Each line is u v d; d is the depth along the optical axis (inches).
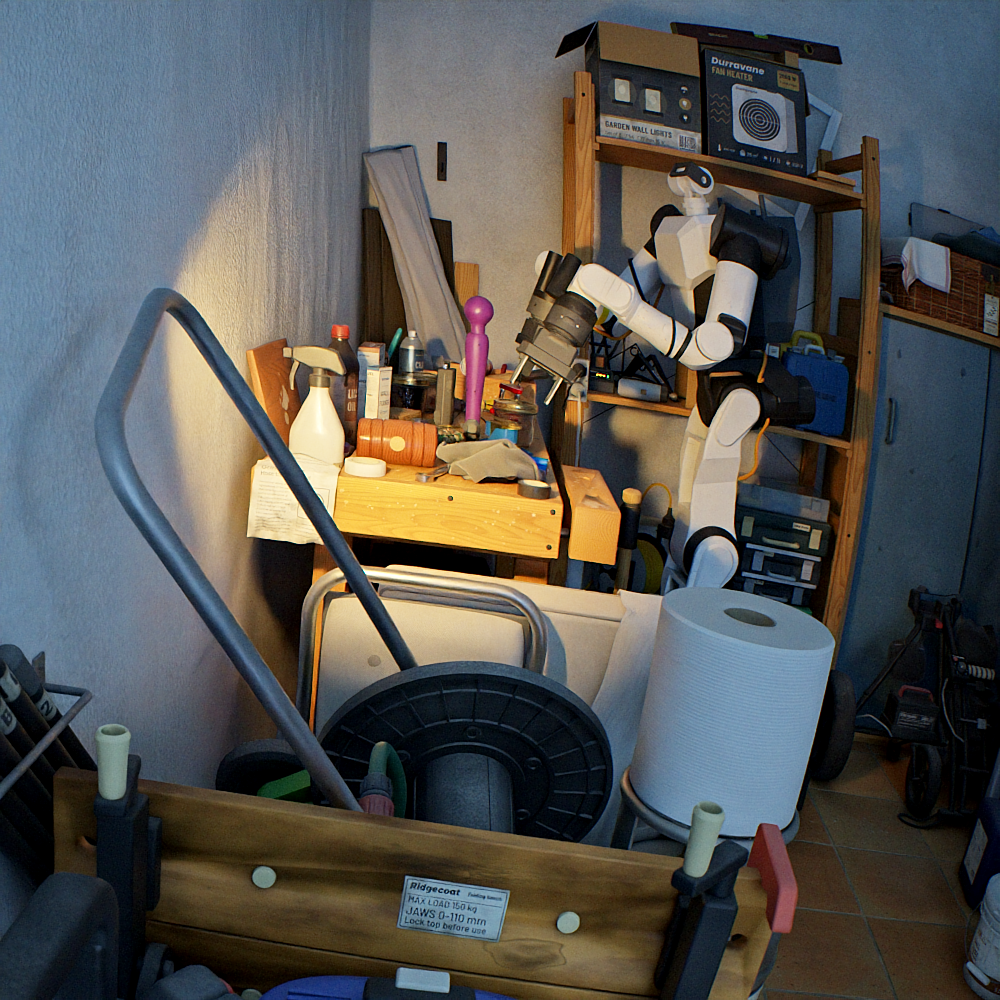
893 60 87.78
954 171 90.59
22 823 36.66
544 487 60.52
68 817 37.04
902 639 97.99
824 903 80.33
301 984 33.10
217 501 63.19
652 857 31.42
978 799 94.50
